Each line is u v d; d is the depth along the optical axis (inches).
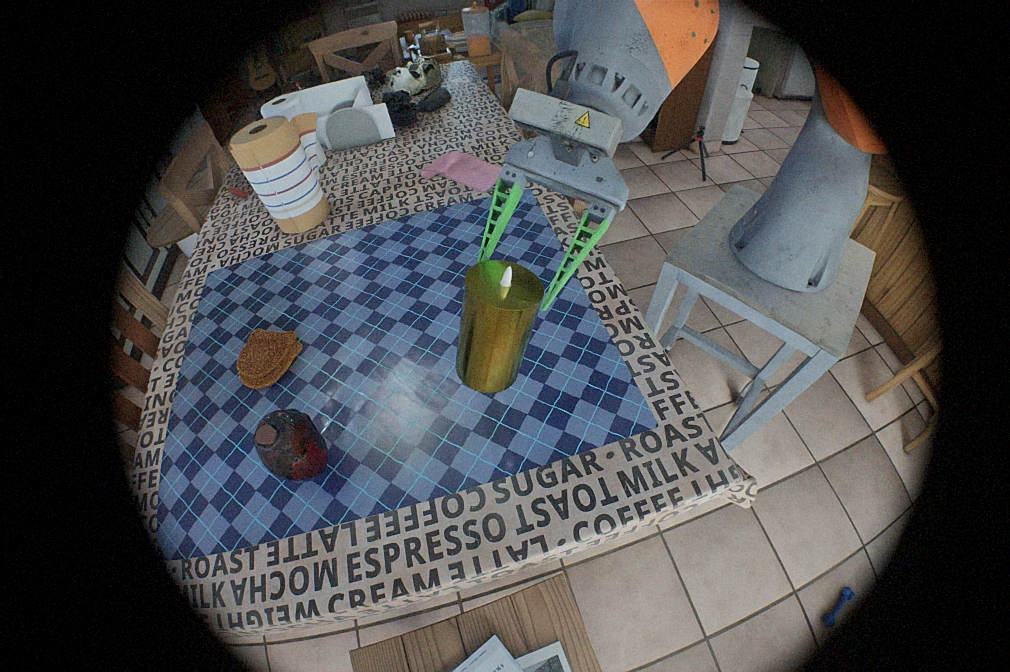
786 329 25.67
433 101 46.29
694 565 42.47
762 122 108.72
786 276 26.11
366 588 16.71
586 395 22.19
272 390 23.30
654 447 20.24
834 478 46.86
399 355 24.44
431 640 25.47
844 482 46.39
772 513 45.12
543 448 20.46
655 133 95.70
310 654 37.97
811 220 23.04
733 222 31.35
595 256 28.94
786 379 29.39
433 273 28.71
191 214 36.55
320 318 26.64
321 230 32.88
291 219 31.72
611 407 21.68
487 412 21.84
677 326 52.31
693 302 47.45
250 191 38.45
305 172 30.13
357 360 24.36
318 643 38.76
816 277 26.10
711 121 88.31
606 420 21.24
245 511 18.88
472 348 14.05
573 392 22.34
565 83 10.59
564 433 20.90
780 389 29.49
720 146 98.46
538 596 27.03
